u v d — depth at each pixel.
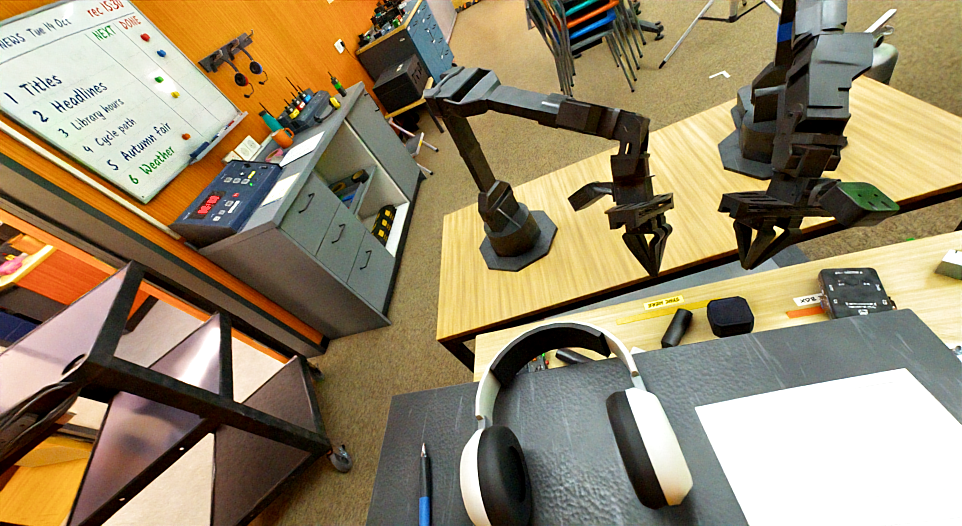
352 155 2.476
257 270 1.800
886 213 0.385
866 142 0.712
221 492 1.635
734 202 0.473
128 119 1.608
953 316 0.489
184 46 1.959
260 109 2.303
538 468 0.342
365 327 2.178
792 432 0.281
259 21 2.507
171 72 1.837
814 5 0.453
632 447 0.253
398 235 2.527
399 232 2.547
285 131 2.303
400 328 2.100
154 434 1.312
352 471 1.639
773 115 0.733
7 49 1.333
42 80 1.396
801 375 0.302
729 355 0.334
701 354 0.344
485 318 0.840
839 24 0.435
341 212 2.008
